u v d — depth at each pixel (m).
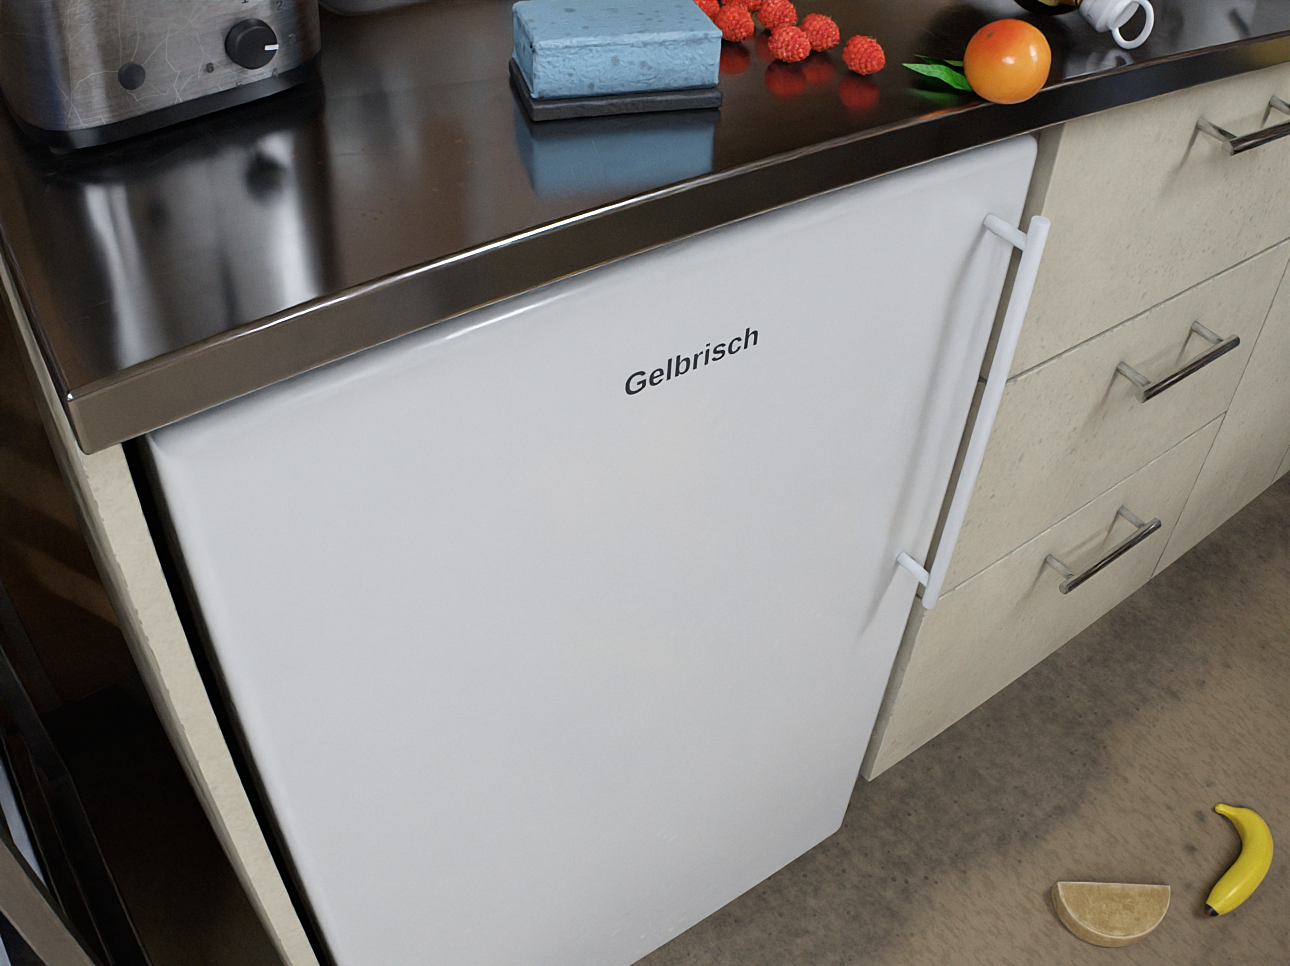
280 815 0.633
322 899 0.702
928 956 1.167
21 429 0.996
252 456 0.472
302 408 0.474
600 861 0.908
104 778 1.260
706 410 0.644
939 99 0.585
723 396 0.645
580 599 0.677
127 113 0.495
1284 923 1.189
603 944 1.022
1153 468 1.192
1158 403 1.090
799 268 0.619
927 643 1.068
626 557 0.680
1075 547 1.174
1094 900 1.187
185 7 0.482
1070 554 1.177
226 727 0.699
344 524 0.527
